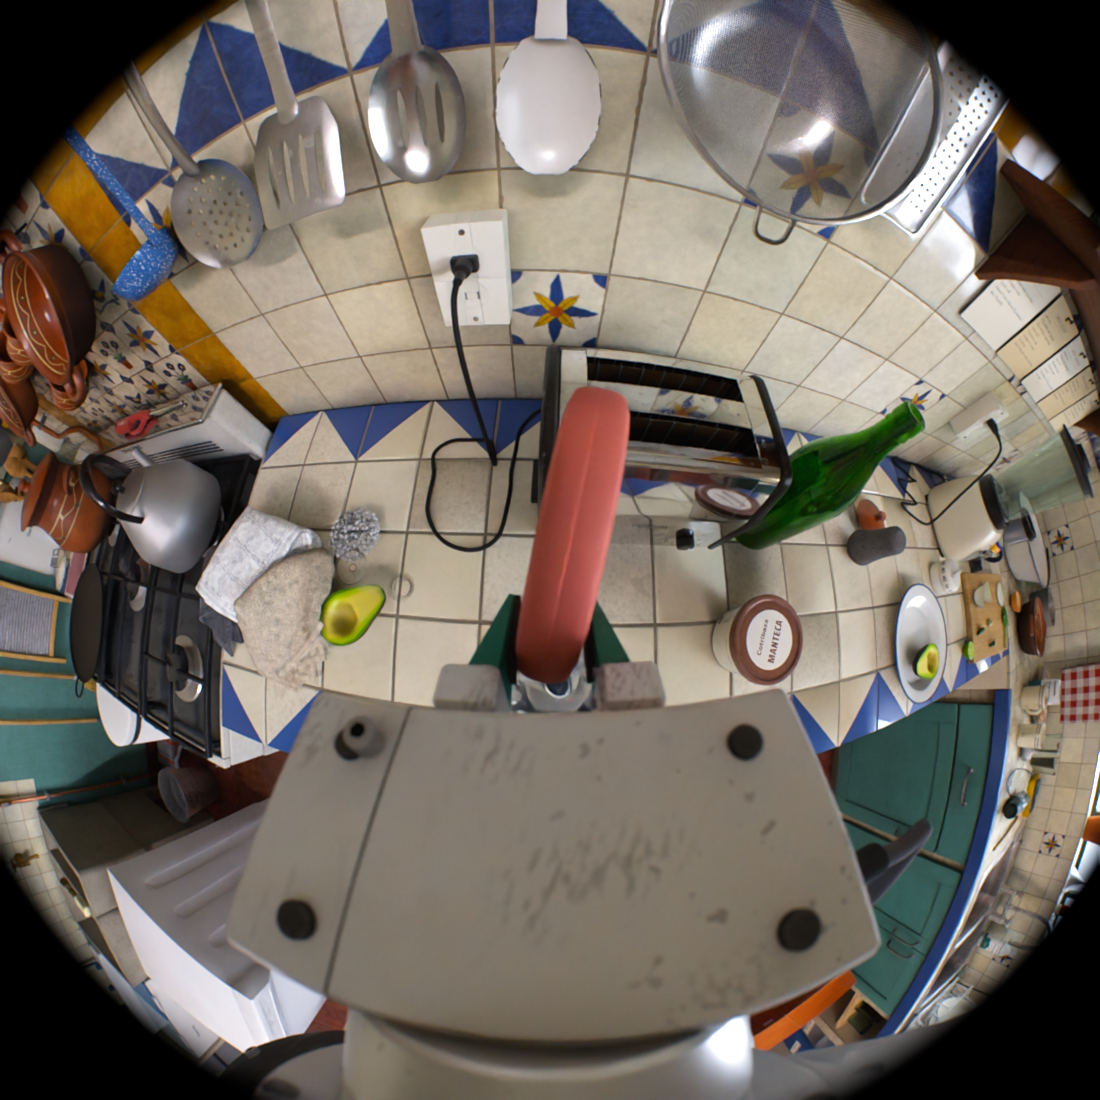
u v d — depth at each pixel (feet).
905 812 1.746
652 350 1.179
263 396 1.291
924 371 0.856
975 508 1.064
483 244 0.682
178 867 0.977
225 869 1.389
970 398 0.843
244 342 0.931
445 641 1.184
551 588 0.232
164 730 0.872
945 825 1.130
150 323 0.610
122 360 0.681
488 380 1.390
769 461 0.784
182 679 1.010
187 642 1.126
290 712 1.048
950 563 1.176
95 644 0.901
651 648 1.200
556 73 0.246
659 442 0.937
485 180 0.557
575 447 0.232
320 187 0.366
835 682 1.156
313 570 1.095
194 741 0.968
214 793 2.752
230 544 0.987
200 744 0.973
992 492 0.946
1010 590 1.309
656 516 0.959
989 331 0.460
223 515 1.364
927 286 0.502
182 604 1.195
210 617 1.017
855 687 1.138
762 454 0.789
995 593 1.236
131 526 0.788
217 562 0.952
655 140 0.426
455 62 0.229
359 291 0.862
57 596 1.383
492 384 1.417
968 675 1.106
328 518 1.310
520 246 0.774
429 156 0.407
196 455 1.313
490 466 1.411
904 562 1.344
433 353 1.209
